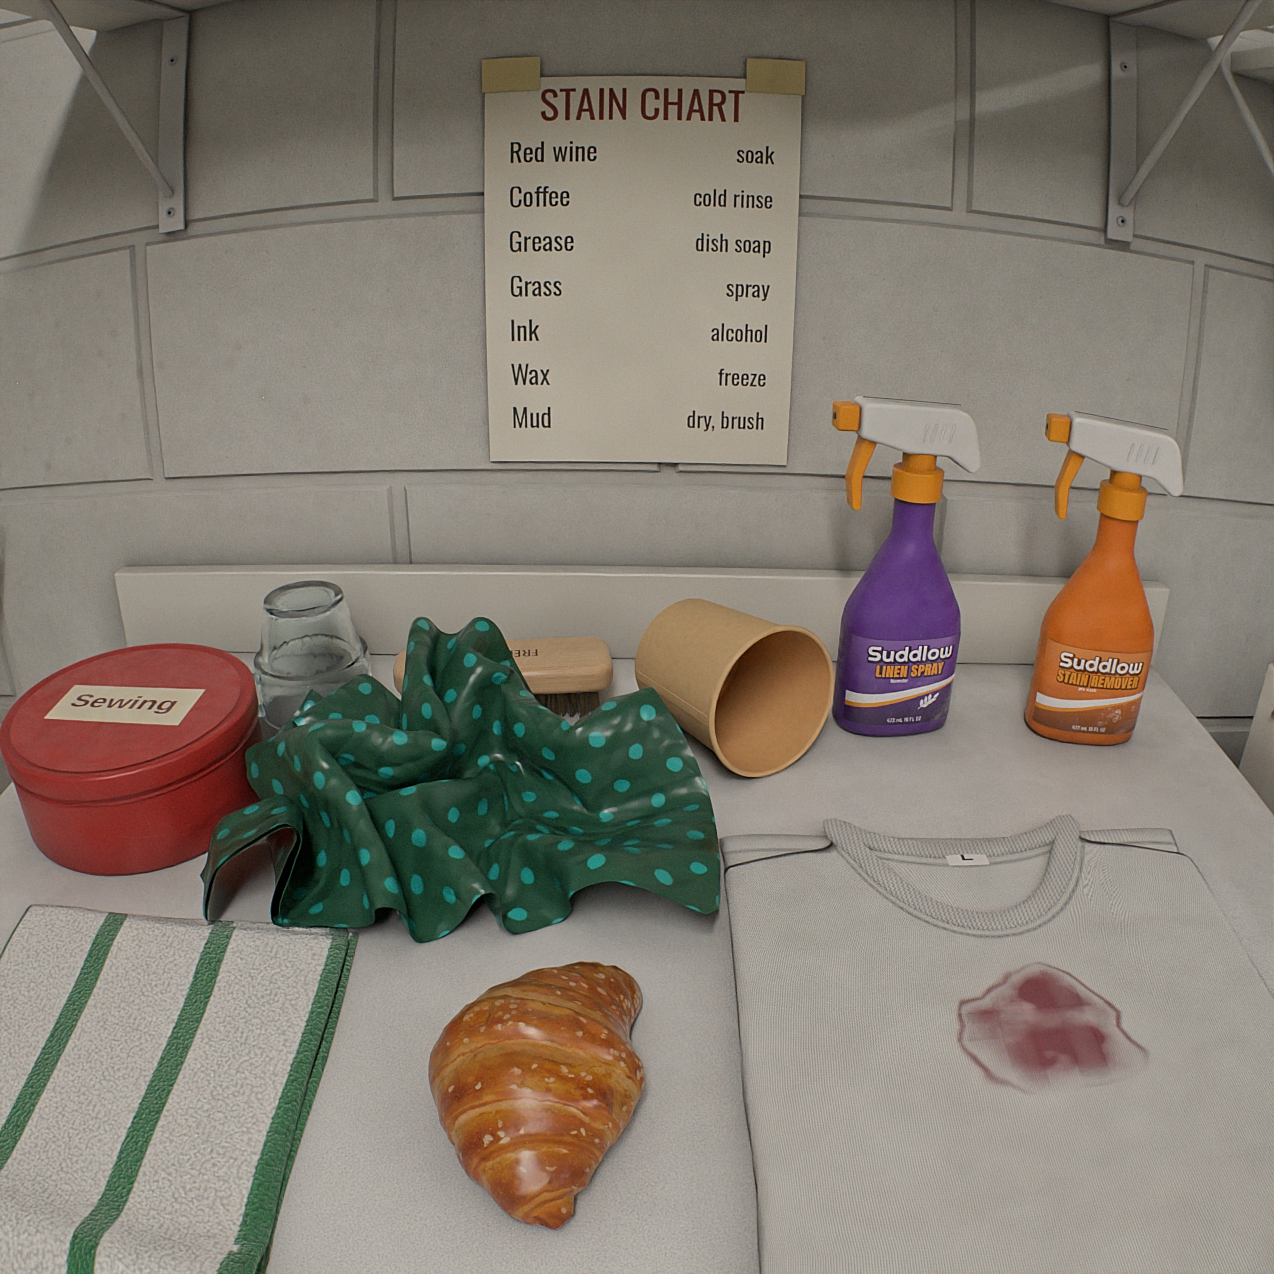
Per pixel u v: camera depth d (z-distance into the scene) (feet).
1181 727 2.274
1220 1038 1.312
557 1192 1.107
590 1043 1.233
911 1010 1.437
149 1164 1.115
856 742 2.217
